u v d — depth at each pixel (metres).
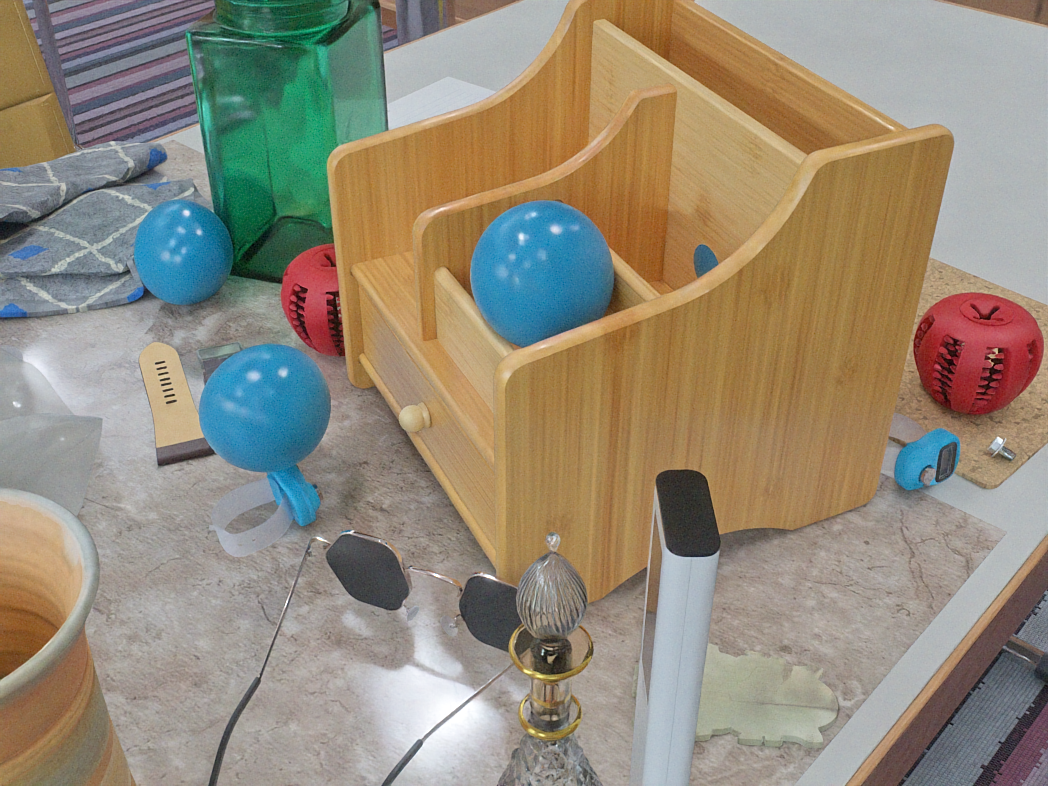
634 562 0.602
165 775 0.526
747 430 0.584
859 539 0.642
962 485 0.677
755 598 0.608
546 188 0.612
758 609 0.602
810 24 1.246
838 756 0.534
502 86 1.121
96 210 0.877
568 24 0.668
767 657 0.578
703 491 0.403
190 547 0.638
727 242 0.608
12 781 0.362
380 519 0.655
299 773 0.527
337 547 0.591
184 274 0.787
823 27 1.239
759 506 0.621
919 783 1.402
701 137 0.605
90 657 0.391
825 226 0.533
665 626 0.400
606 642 0.585
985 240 0.894
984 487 0.675
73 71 3.086
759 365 0.563
